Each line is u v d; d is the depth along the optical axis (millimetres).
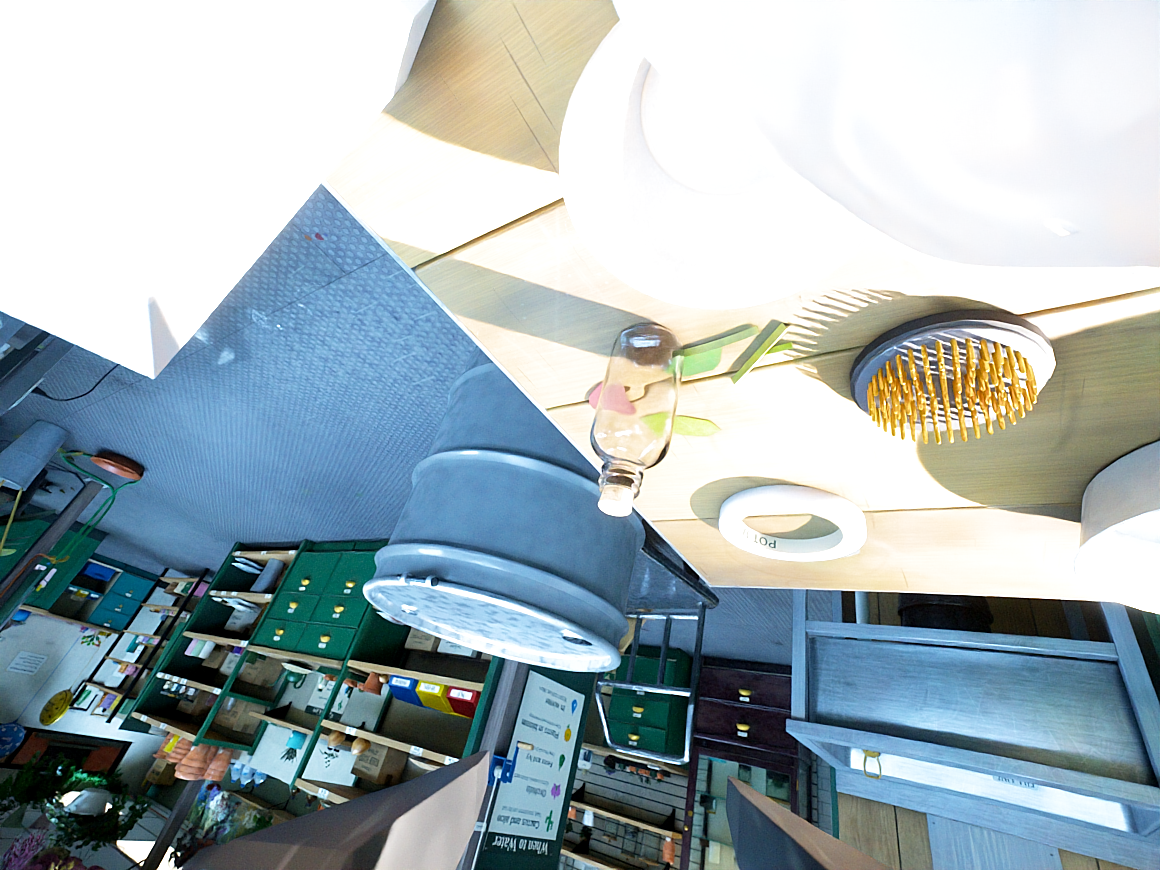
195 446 3187
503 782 2365
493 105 206
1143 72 114
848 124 112
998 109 115
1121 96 113
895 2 118
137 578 7971
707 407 330
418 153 231
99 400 2927
